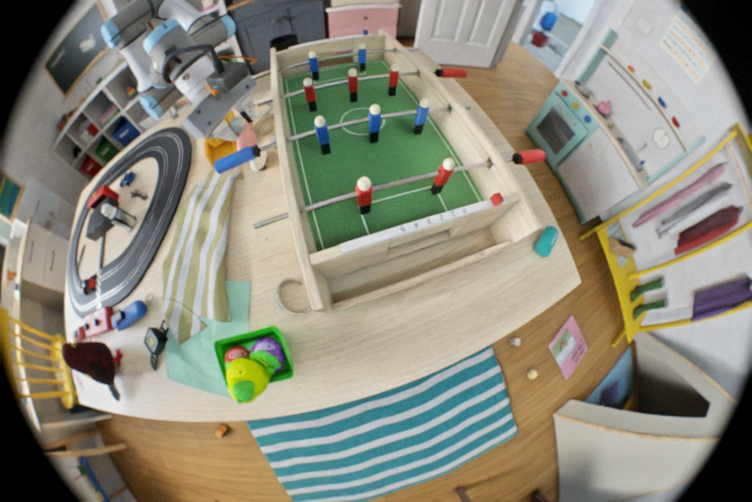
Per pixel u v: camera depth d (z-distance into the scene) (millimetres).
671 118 297
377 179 364
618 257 822
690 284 387
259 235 357
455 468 638
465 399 753
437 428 712
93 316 236
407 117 416
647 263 743
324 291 265
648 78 314
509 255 367
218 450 595
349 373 300
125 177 361
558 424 663
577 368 786
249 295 325
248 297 323
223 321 295
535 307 340
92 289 266
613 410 474
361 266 318
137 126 1014
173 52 122
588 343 827
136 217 353
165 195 366
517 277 356
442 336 322
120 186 373
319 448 663
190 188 381
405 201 353
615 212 951
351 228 335
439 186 332
